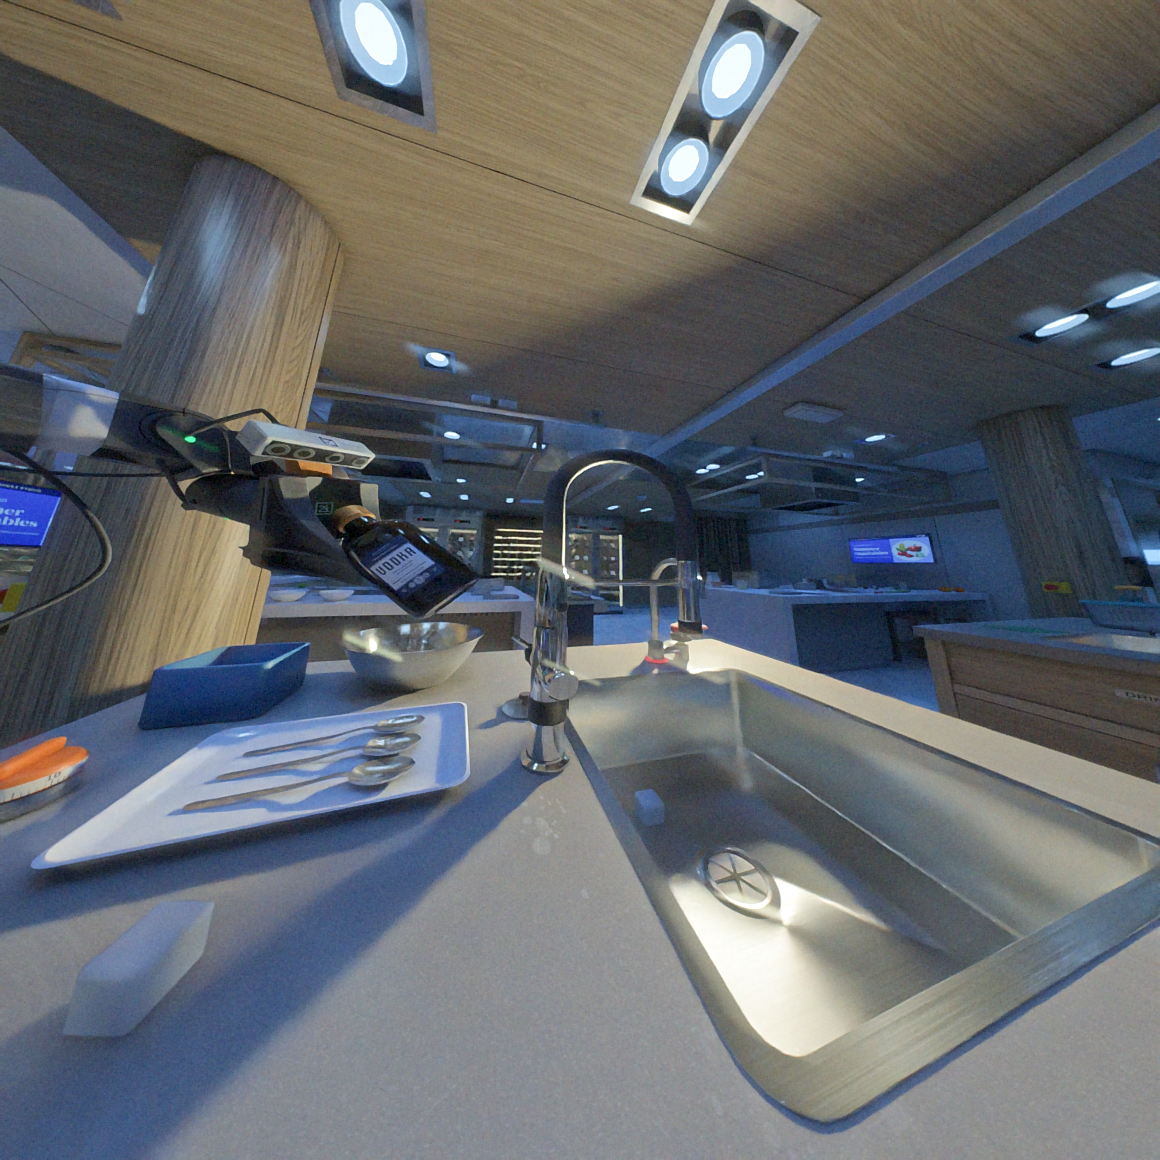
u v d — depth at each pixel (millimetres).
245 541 658
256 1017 152
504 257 944
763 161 711
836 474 3063
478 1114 126
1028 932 309
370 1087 132
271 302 719
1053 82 589
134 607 528
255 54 572
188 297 634
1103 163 666
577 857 237
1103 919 200
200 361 623
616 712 591
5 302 1243
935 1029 151
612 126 658
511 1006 157
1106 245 881
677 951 181
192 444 244
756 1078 136
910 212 808
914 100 615
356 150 704
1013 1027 153
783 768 556
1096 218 814
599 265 964
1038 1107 130
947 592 2950
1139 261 925
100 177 761
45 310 1280
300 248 781
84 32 551
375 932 187
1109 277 976
